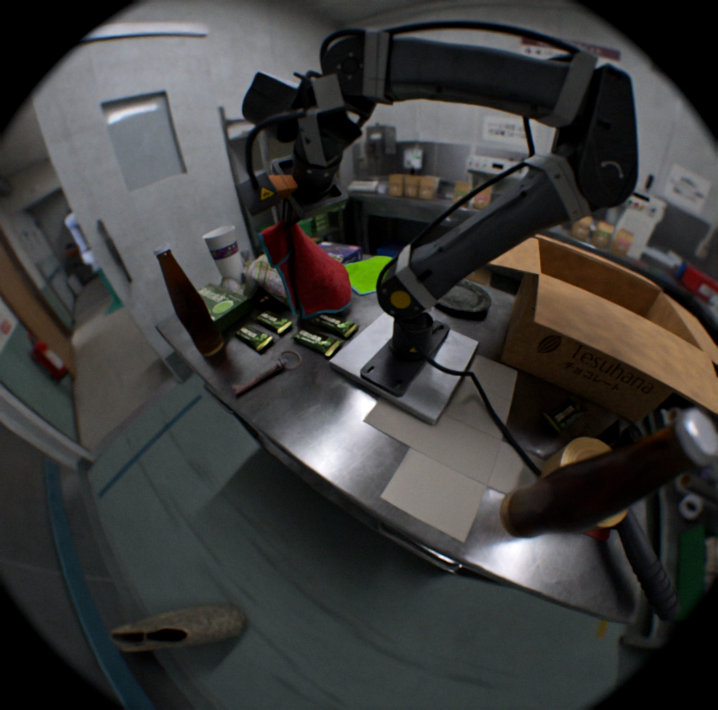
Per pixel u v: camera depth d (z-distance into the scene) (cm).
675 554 36.0
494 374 36.9
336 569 77.6
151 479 101.7
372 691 41.9
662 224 85.0
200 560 76.4
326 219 176.5
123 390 149.2
